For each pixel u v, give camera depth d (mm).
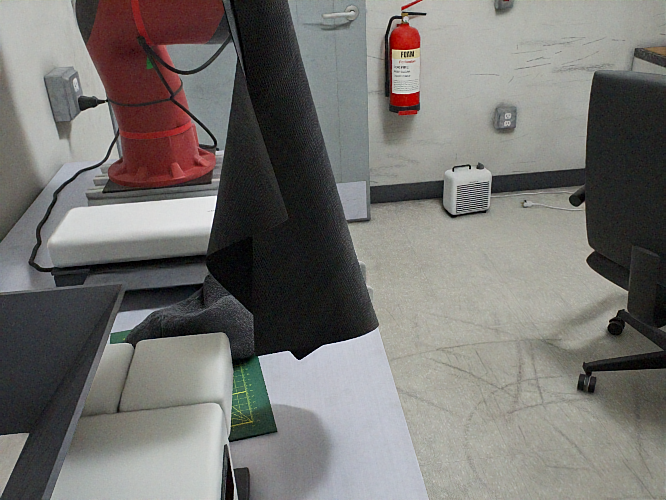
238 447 638
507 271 2709
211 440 412
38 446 365
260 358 766
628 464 1746
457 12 3021
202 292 859
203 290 845
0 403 425
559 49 3151
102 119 1831
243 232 500
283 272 525
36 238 1092
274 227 507
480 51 3115
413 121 3240
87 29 1051
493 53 3126
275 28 458
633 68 3206
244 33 445
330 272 548
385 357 756
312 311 548
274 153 485
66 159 1491
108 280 894
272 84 468
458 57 3117
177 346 505
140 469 392
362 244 2999
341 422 662
